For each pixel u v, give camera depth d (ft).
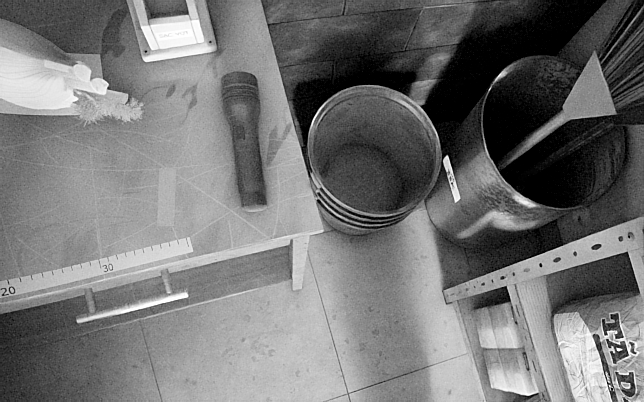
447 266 5.083
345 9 2.916
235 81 1.988
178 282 3.635
